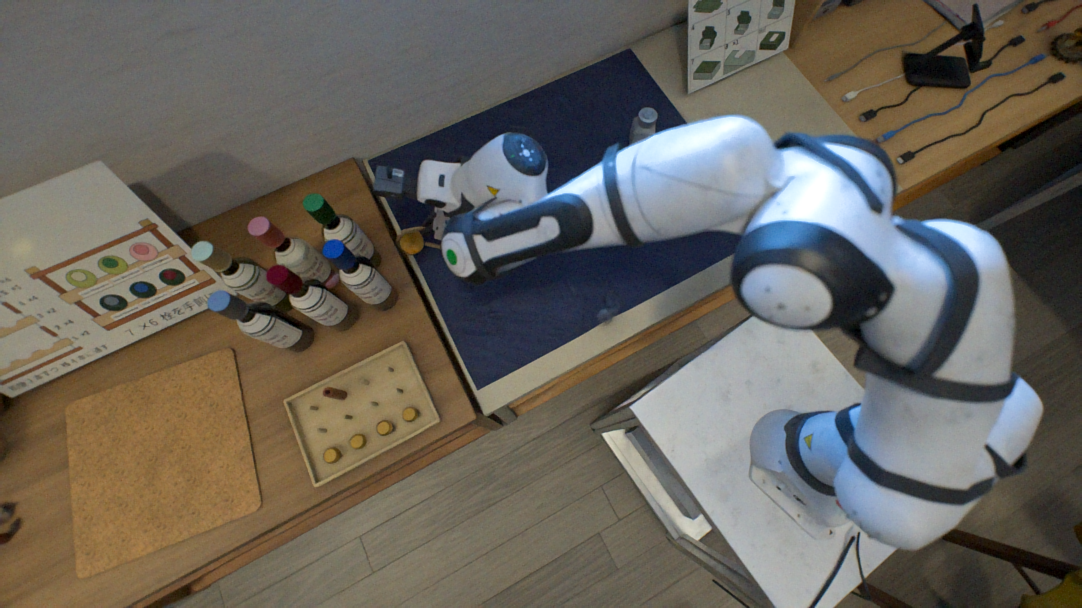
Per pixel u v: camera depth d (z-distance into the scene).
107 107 0.708
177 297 0.864
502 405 0.889
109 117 0.722
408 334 0.909
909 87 1.146
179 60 0.700
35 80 0.635
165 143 0.803
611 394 1.663
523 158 0.625
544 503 1.553
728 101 1.107
